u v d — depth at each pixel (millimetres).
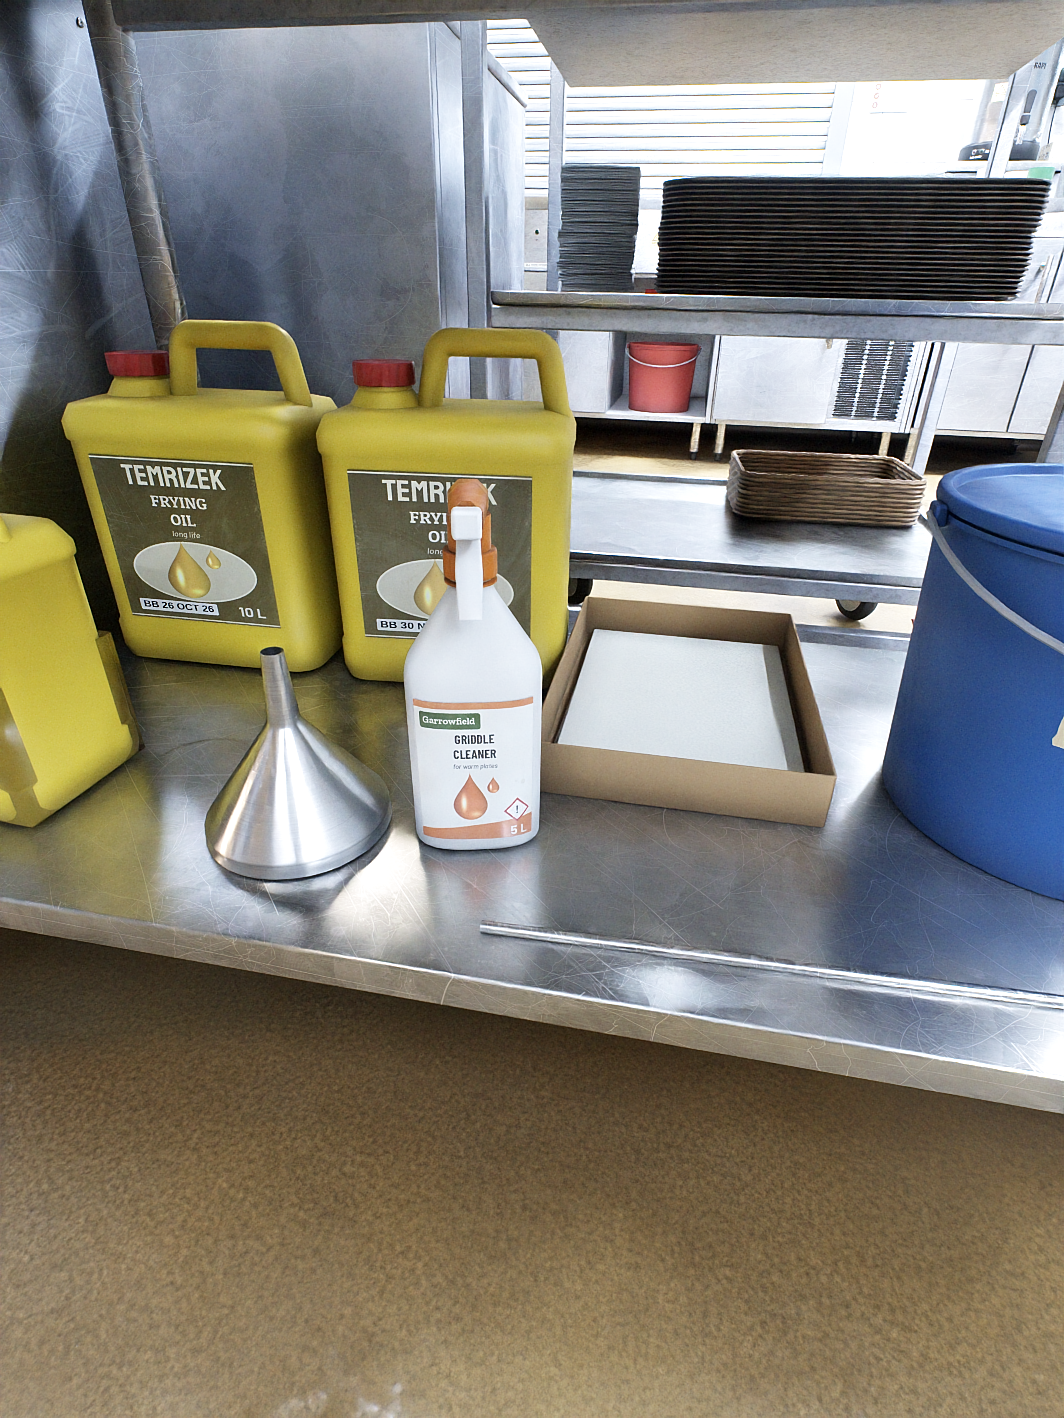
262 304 980
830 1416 446
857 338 861
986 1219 544
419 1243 523
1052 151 2762
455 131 922
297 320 982
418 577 725
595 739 675
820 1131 599
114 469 720
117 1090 617
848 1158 581
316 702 753
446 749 508
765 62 1073
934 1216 545
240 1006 692
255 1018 681
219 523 729
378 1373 459
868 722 741
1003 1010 442
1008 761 506
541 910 506
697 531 1189
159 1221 531
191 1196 546
